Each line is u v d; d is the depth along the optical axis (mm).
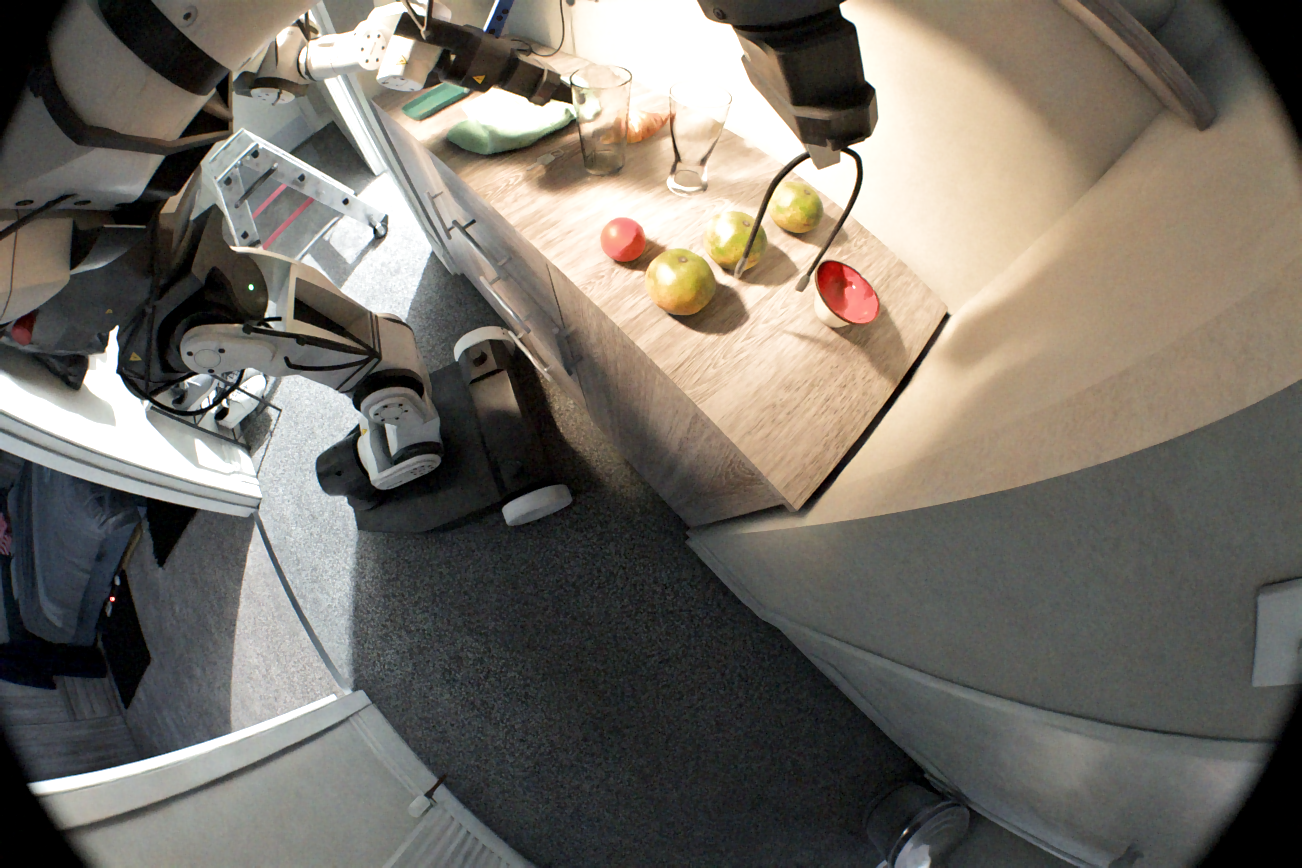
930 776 860
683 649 1076
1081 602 115
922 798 730
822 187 558
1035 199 284
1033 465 131
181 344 266
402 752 864
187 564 992
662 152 561
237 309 316
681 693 1032
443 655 1031
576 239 497
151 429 658
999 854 401
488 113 535
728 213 443
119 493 780
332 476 845
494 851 684
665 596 1124
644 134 552
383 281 1429
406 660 1014
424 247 1483
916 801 729
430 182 751
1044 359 175
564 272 480
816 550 406
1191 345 51
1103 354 114
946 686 304
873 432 446
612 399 761
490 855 662
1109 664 99
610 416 899
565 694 1019
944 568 221
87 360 361
